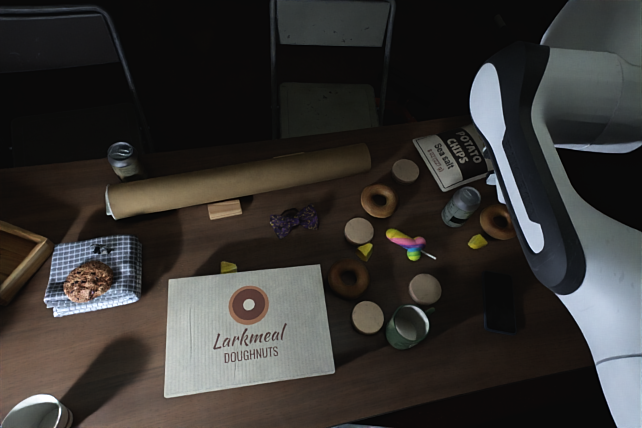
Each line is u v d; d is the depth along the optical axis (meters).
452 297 1.104
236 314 0.963
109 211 1.072
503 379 1.024
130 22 2.467
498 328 1.069
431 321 1.070
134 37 2.419
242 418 0.934
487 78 0.451
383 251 1.145
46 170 1.162
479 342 1.058
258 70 2.401
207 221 1.137
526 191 0.398
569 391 1.761
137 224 1.115
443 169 1.224
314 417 0.947
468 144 1.245
